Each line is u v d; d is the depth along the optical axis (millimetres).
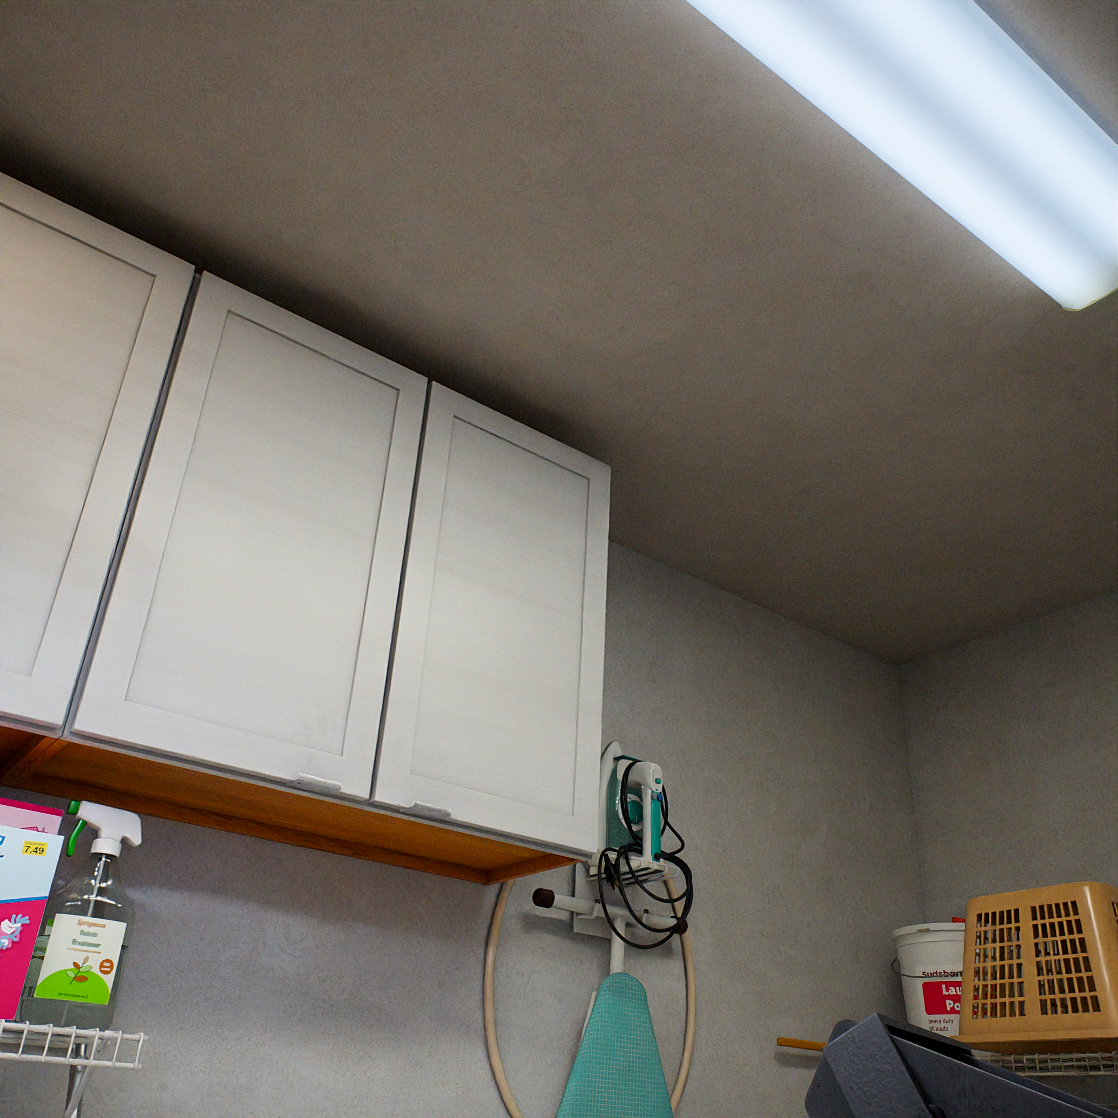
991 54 1283
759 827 2436
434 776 1581
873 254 1651
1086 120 1391
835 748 2709
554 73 1400
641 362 1906
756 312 1778
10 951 1203
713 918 2252
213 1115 1534
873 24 1248
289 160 1548
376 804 1524
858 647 2918
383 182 1575
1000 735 2684
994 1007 2101
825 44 1274
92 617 1351
